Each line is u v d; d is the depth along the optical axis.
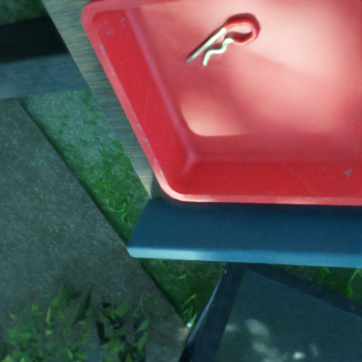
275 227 0.605
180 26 0.523
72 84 1.588
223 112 0.575
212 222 0.640
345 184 0.546
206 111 0.581
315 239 0.577
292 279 1.929
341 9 0.465
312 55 0.501
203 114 0.585
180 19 0.518
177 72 0.559
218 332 1.774
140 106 0.558
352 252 0.552
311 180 0.562
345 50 0.488
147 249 0.650
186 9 0.510
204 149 0.617
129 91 0.543
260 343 2.210
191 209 0.665
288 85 0.529
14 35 1.723
